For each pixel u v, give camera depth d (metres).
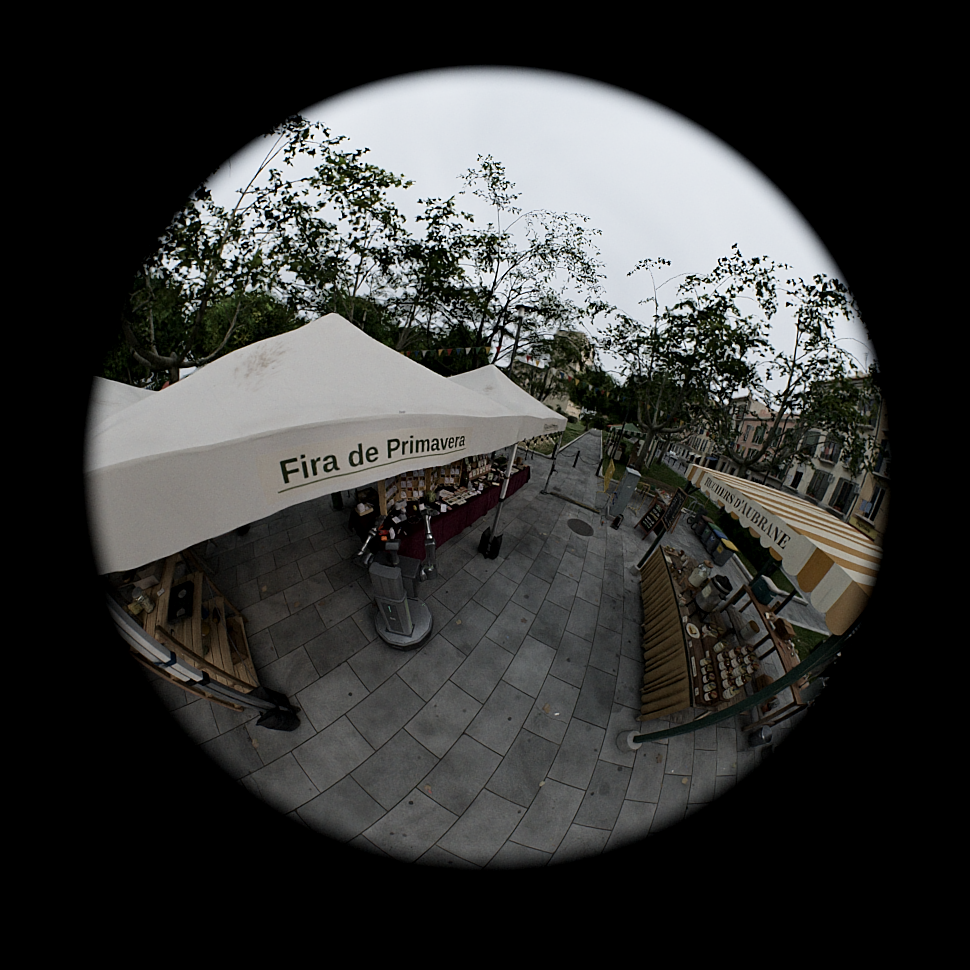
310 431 0.525
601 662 1.389
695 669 0.618
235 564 1.255
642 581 2.287
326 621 1.329
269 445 0.413
